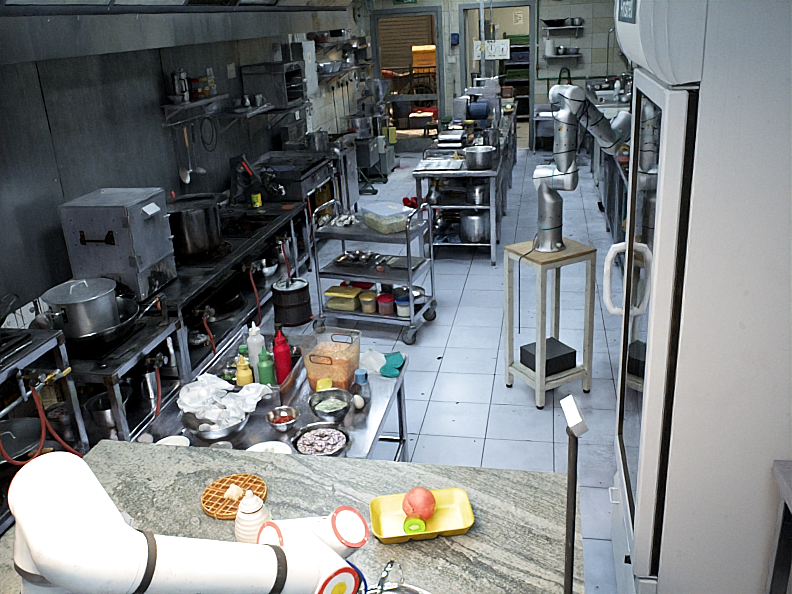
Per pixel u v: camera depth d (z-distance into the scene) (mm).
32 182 3740
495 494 1861
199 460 2084
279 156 6757
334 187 6744
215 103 5818
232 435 2490
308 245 5910
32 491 947
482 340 4557
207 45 5660
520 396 3869
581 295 5171
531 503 1819
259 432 2579
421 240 5925
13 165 3601
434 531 1678
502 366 4208
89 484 961
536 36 10139
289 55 7471
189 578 939
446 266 5933
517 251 3617
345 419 2631
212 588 967
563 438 3466
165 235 4038
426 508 1734
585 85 10116
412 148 11050
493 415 3702
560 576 1577
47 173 3854
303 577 1073
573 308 4956
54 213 3916
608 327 4631
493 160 5986
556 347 3843
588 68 10149
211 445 2515
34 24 2797
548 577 1576
